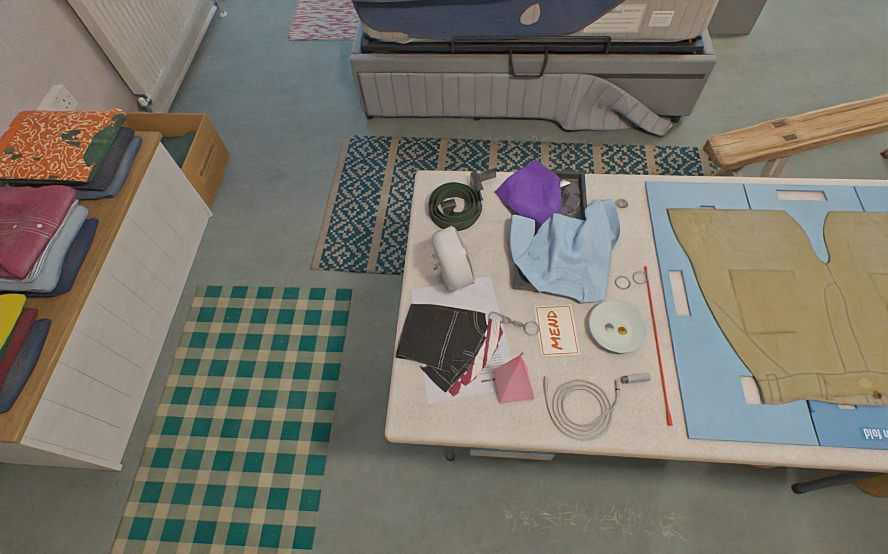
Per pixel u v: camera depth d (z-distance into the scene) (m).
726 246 1.045
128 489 1.576
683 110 2.168
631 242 1.073
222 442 1.633
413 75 2.100
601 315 0.982
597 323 0.974
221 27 2.743
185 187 1.904
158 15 2.244
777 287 0.984
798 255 1.026
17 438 1.214
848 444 0.847
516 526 1.474
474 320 0.983
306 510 1.520
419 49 2.058
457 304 1.020
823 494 1.477
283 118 2.368
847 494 1.474
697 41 1.975
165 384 1.740
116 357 1.570
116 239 1.552
